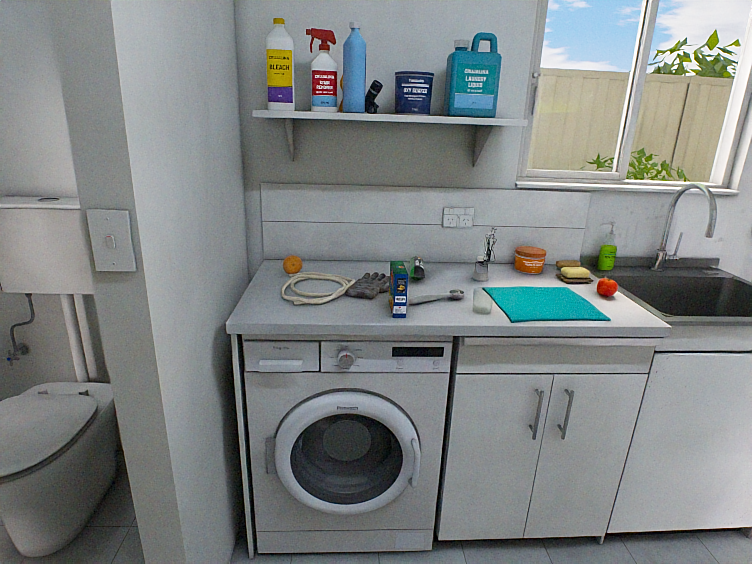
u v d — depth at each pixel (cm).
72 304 174.9
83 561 154.3
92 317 185.9
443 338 134.4
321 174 172.0
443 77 163.0
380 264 179.4
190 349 115.4
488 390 140.5
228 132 148.3
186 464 113.1
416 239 180.9
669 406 146.8
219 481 143.2
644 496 158.9
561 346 136.8
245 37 155.7
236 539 165.5
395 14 155.7
